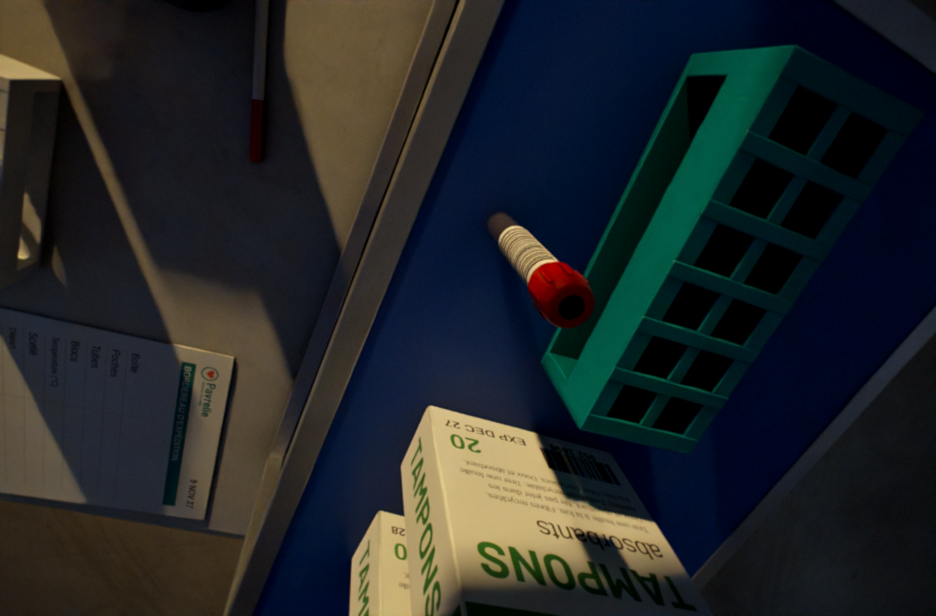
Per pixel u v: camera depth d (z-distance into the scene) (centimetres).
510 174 22.7
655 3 20.4
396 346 26.0
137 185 40.8
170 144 39.7
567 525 23.1
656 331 20.3
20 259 41.1
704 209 18.2
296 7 36.7
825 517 186.8
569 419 29.5
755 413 31.0
